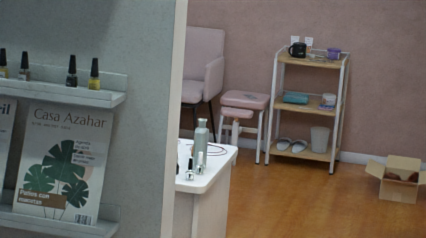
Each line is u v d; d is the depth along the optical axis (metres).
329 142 6.332
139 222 2.266
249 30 6.299
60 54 2.220
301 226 5.067
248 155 6.310
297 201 5.463
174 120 2.245
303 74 6.274
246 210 5.250
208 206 3.381
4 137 2.266
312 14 6.170
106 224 2.248
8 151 2.262
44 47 2.226
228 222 5.045
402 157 5.913
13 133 2.297
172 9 2.127
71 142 2.228
